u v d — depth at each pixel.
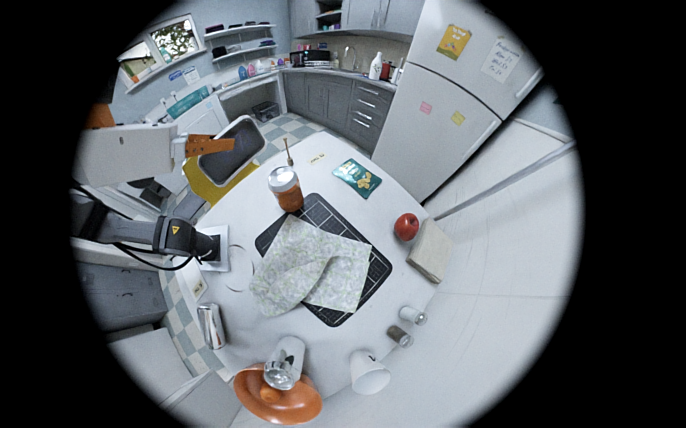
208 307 0.166
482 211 0.254
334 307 0.234
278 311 0.227
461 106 0.310
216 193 0.604
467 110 0.296
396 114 0.721
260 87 1.500
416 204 0.365
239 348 0.159
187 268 0.230
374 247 0.305
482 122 0.260
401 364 0.129
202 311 0.147
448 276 0.264
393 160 1.073
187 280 0.213
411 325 0.209
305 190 0.364
